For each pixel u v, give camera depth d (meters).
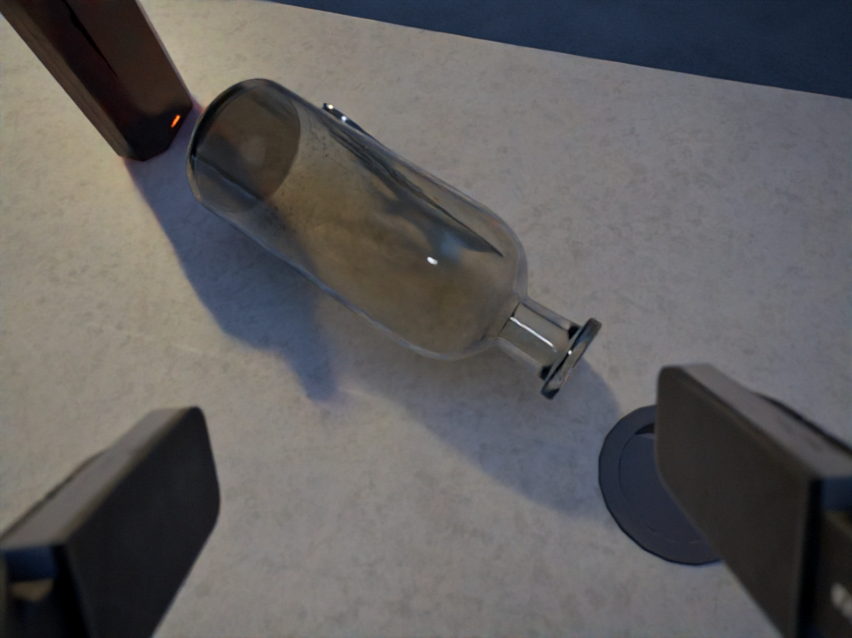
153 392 0.284
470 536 0.252
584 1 1.422
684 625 0.236
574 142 0.340
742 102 0.348
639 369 0.281
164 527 0.079
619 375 0.280
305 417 0.276
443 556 0.249
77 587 0.060
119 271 0.313
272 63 0.373
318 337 0.293
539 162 0.334
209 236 0.320
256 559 0.251
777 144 0.334
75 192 0.335
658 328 0.290
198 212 0.327
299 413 0.277
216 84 0.367
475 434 0.270
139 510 0.073
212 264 0.313
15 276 0.313
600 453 0.264
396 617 0.240
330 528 0.255
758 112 0.344
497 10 1.419
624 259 0.306
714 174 0.327
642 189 0.324
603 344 0.287
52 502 0.066
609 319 0.292
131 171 0.341
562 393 0.277
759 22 1.372
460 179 0.331
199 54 0.378
